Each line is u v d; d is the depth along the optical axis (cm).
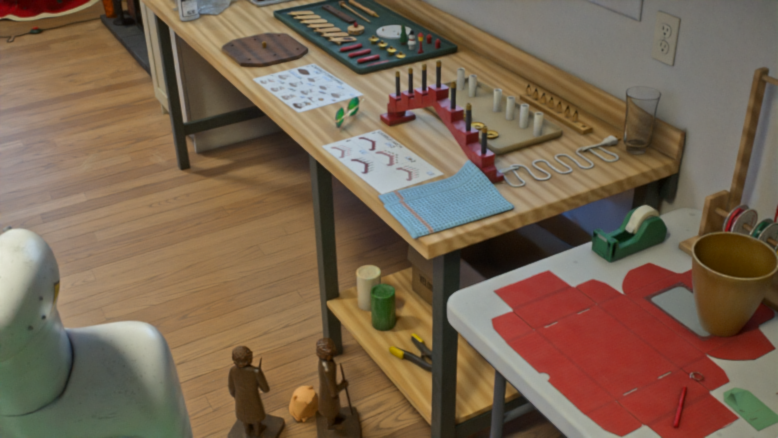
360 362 266.2
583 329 160.7
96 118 420.2
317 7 301.6
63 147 394.5
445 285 187.6
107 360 68.7
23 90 452.4
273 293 297.0
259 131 397.3
